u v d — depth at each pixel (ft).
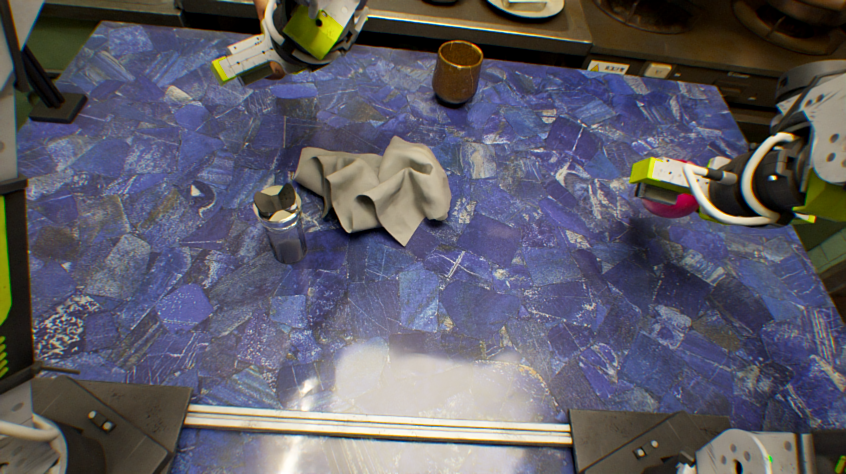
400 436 1.424
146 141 2.086
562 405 1.593
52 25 2.833
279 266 1.791
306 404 1.510
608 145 2.391
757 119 3.247
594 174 2.257
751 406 1.657
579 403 1.603
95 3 2.667
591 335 1.758
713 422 1.523
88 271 1.695
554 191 2.165
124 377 1.497
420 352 1.651
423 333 1.694
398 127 2.304
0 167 0.646
